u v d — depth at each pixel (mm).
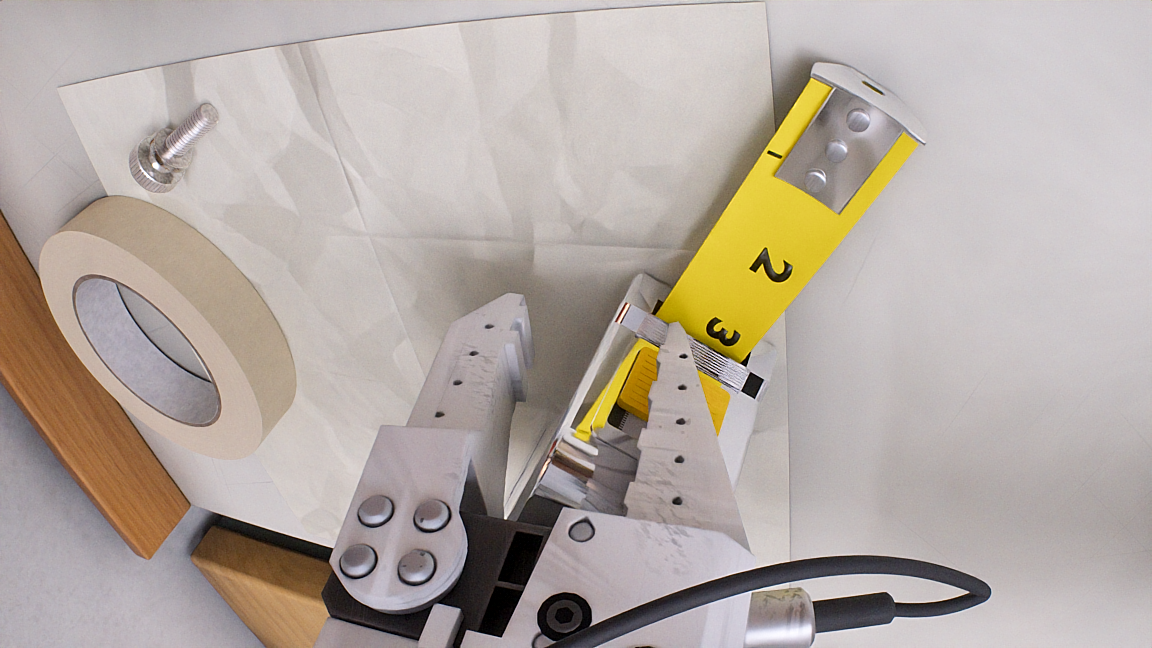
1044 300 176
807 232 176
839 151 159
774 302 190
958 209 170
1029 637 258
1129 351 175
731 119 176
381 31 194
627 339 198
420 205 226
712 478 142
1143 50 132
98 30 227
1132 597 227
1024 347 186
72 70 244
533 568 127
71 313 301
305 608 430
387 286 254
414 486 133
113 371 320
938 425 212
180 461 414
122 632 423
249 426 299
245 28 207
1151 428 185
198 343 274
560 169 202
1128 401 183
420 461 137
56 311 306
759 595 130
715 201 192
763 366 205
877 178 160
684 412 156
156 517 423
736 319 199
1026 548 230
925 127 162
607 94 183
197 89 228
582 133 193
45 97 259
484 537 133
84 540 400
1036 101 148
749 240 183
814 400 222
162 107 238
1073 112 146
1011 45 143
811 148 161
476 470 145
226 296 270
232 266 275
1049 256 168
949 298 186
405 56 195
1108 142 147
